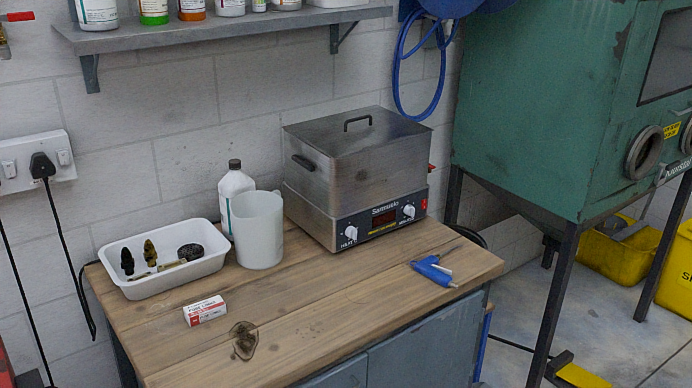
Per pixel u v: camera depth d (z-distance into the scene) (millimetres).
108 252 1431
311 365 1195
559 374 2289
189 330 1262
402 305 1354
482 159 2045
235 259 1511
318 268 1482
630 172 1779
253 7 1385
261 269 1473
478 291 1540
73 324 1558
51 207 1332
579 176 1734
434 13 1652
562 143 1752
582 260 3058
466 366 1661
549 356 2334
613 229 2917
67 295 1512
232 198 1516
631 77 1586
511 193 2004
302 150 1497
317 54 1685
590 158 1686
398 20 1818
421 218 1724
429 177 2253
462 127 2083
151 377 1138
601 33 1554
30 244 1397
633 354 2470
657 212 3143
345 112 1680
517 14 1757
